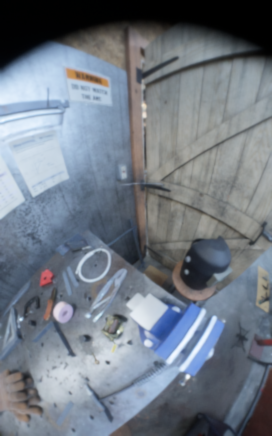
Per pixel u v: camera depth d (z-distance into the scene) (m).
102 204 0.657
